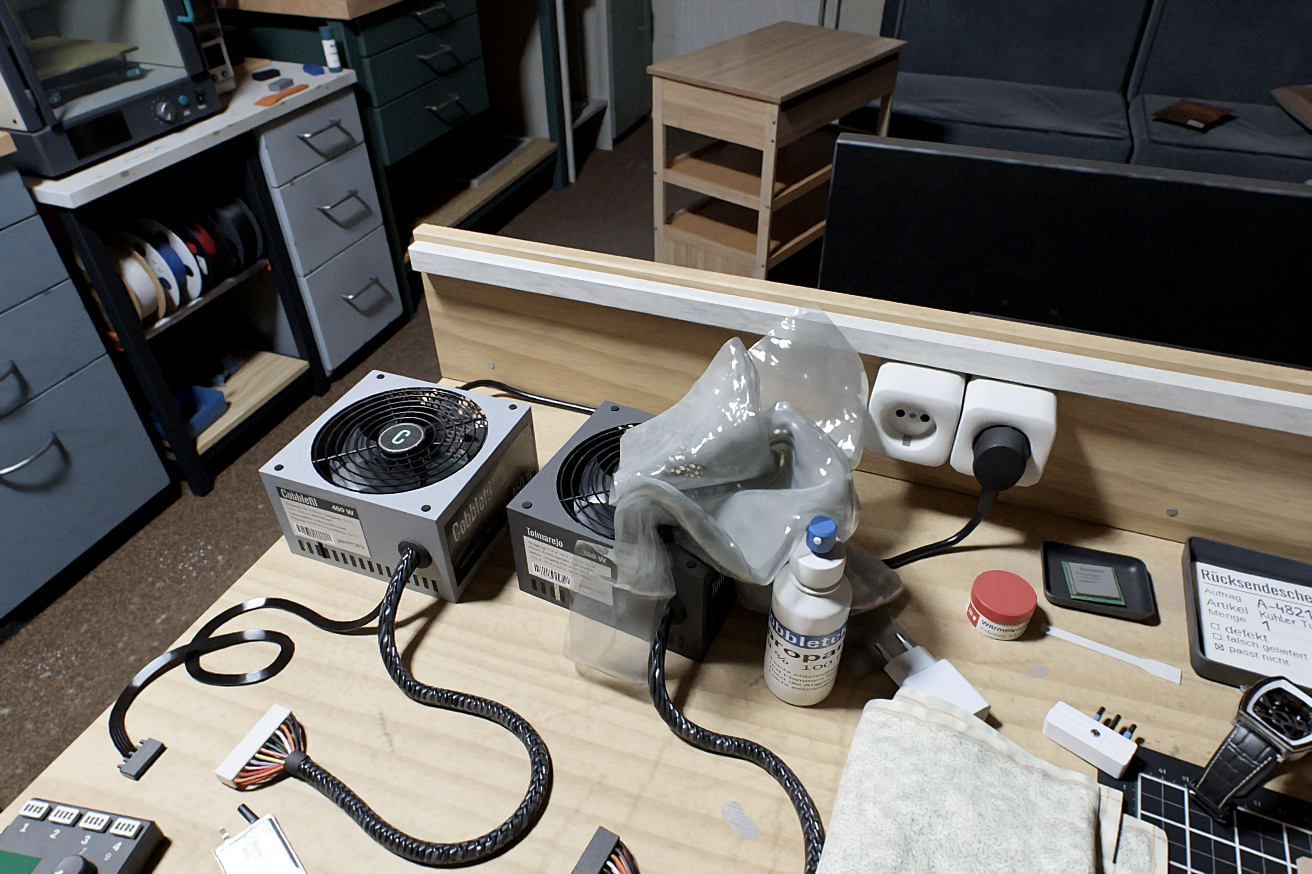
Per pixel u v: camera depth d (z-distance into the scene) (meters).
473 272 0.738
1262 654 0.575
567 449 0.628
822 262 0.850
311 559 0.660
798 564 0.489
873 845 0.445
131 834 0.467
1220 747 0.467
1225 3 2.840
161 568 1.804
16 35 1.399
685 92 1.987
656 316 0.716
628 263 0.702
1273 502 0.619
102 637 1.661
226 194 1.937
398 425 0.654
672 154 3.712
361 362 2.426
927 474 0.713
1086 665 0.577
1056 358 0.600
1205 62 2.926
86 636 1.663
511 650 0.590
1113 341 0.602
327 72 2.081
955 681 0.541
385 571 0.632
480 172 3.007
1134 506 0.661
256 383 2.139
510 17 3.148
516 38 3.188
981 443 0.609
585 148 3.778
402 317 2.600
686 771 0.518
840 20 3.555
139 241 1.745
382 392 0.688
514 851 0.481
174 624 1.685
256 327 2.283
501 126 3.433
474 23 2.564
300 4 2.066
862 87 2.106
